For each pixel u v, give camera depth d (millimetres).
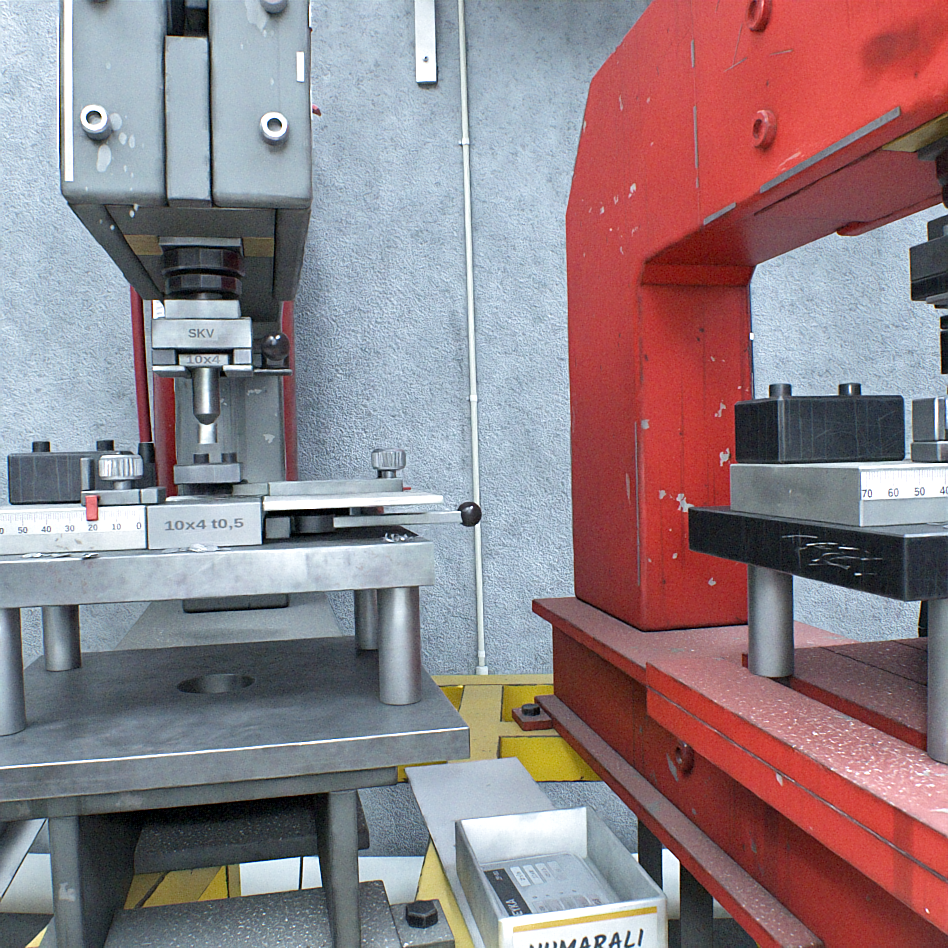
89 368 1199
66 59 354
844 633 1157
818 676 387
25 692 439
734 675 394
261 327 741
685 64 520
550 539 1173
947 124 331
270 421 751
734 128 451
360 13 1171
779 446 334
